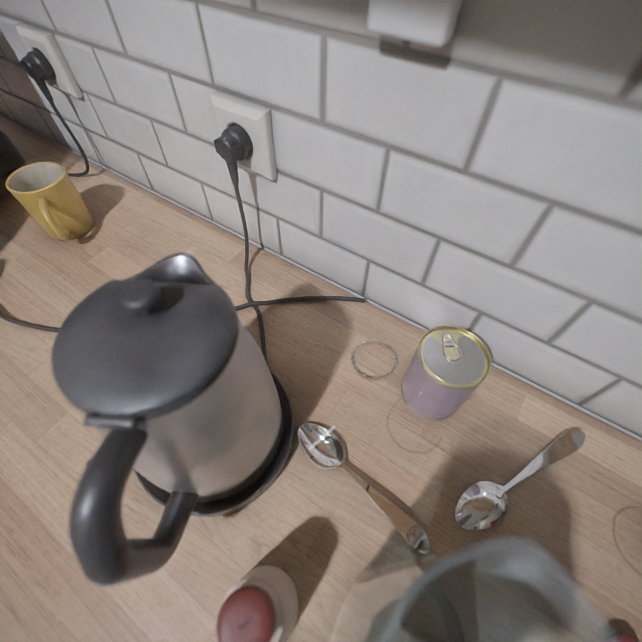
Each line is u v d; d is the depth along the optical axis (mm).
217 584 327
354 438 405
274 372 452
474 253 365
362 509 364
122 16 411
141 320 230
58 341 227
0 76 696
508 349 429
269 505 365
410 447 400
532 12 220
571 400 429
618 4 198
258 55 346
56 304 512
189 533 350
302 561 338
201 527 353
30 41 525
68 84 553
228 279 542
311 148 388
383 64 288
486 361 364
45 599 320
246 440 288
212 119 444
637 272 288
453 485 377
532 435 409
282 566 336
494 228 332
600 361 366
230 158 410
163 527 282
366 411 424
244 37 342
